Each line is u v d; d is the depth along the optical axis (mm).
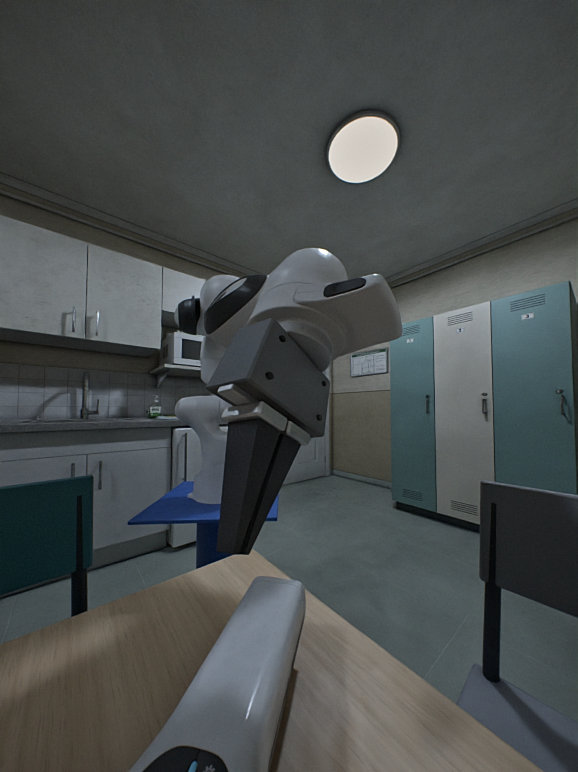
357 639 204
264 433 149
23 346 1466
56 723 149
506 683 381
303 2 817
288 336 190
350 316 199
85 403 1568
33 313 1265
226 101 1078
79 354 1620
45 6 824
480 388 1554
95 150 1282
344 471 2912
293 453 170
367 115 1114
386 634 874
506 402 1459
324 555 1348
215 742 104
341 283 195
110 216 1712
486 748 138
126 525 1265
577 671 750
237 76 998
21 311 1239
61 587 1106
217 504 712
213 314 286
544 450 1338
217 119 1145
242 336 179
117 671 179
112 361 1727
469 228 1833
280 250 2085
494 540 407
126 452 1273
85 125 1169
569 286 1284
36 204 1503
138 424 1273
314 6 825
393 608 988
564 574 351
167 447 1398
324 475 2966
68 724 149
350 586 1111
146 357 1854
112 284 1470
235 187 1495
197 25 865
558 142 1244
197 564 736
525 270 1779
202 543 723
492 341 1514
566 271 1630
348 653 192
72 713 154
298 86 1028
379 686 169
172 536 1366
